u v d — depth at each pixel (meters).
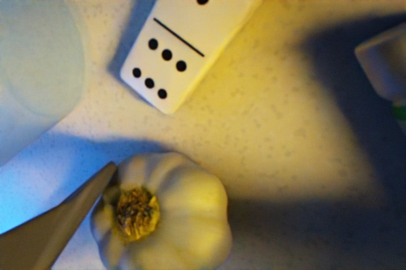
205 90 0.113
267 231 0.120
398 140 0.087
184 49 0.104
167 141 0.131
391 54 0.071
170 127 0.128
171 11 0.101
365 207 0.097
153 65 0.113
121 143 0.148
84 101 0.152
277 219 0.115
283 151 0.105
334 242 0.107
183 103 0.117
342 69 0.088
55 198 0.200
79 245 0.204
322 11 0.086
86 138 0.161
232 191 0.122
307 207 0.107
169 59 0.108
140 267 0.111
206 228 0.102
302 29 0.090
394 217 0.094
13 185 0.228
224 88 0.109
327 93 0.092
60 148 0.178
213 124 0.116
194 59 0.103
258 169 0.112
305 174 0.104
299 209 0.109
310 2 0.086
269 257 0.123
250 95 0.104
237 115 0.110
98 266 0.200
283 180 0.109
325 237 0.108
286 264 0.120
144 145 0.140
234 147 0.115
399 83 0.072
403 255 0.097
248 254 0.129
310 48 0.090
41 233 0.096
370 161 0.092
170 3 0.101
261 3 0.091
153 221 0.110
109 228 0.122
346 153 0.095
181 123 0.124
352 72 0.087
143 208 0.113
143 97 0.130
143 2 0.115
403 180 0.090
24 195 0.224
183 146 0.128
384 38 0.072
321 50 0.089
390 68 0.072
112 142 0.151
